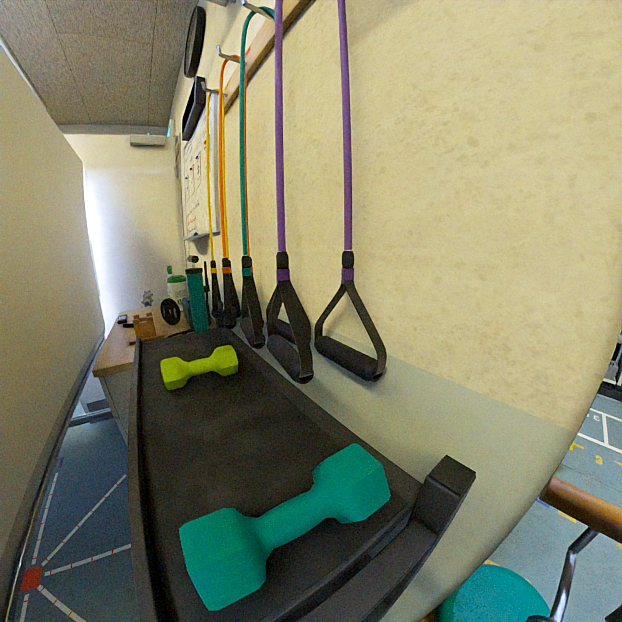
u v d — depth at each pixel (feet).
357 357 1.035
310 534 0.608
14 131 1.207
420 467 0.929
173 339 2.176
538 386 0.531
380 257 0.939
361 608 0.437
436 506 0.617
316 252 1.274
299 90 1.094
